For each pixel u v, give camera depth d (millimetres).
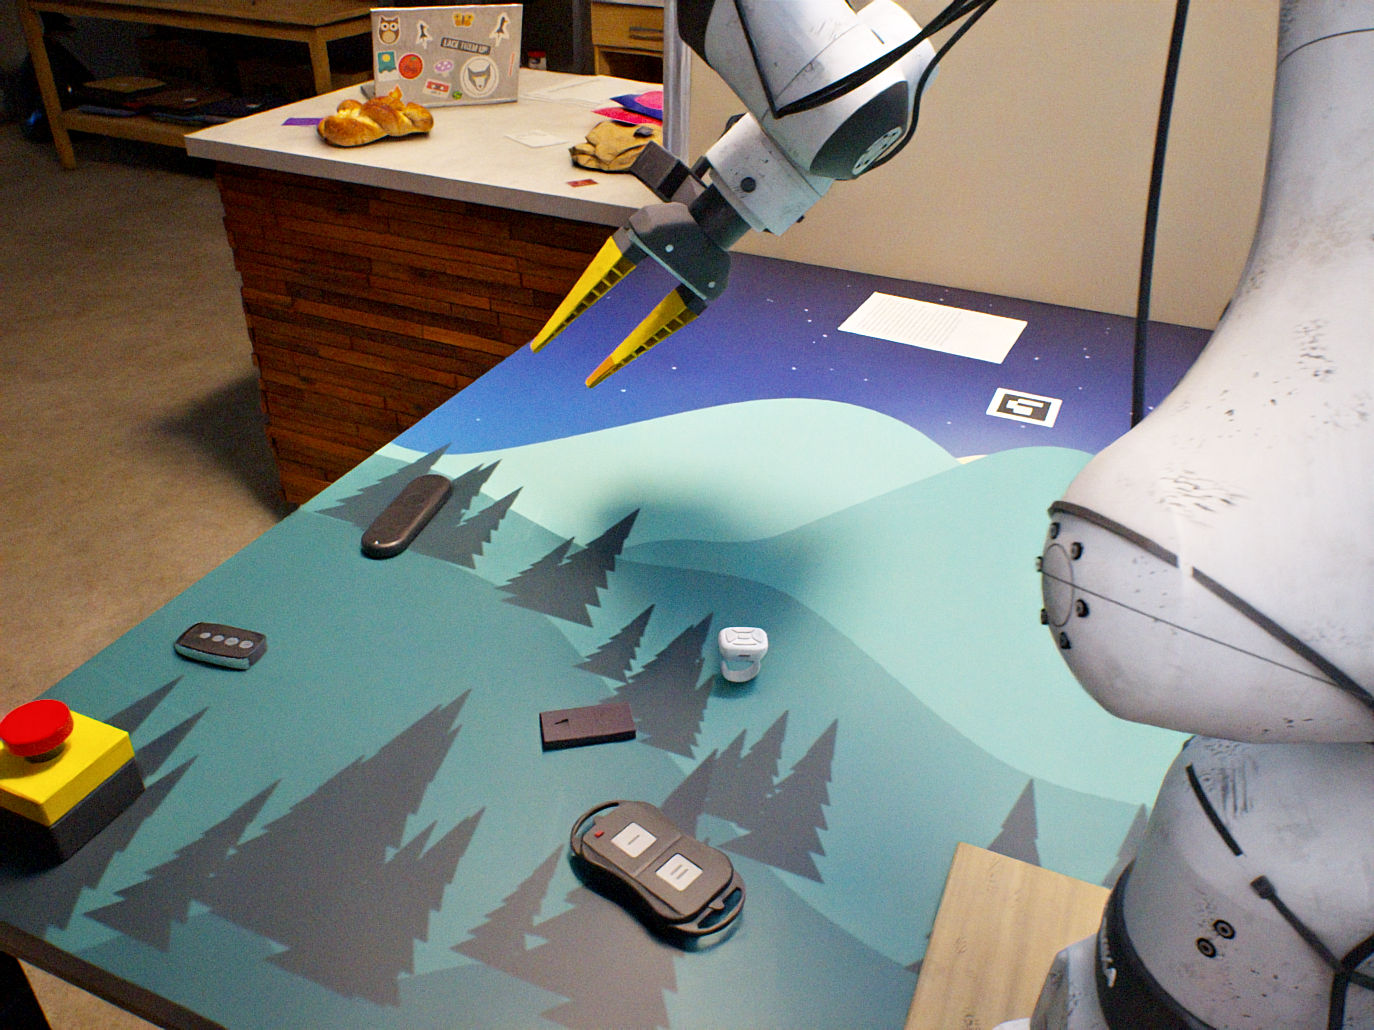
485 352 2151
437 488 1067
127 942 656
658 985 640
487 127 2270
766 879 705
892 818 750
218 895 685
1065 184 1457
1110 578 352
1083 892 684
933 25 578
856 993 639
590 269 912
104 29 5504
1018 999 621
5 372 3314
